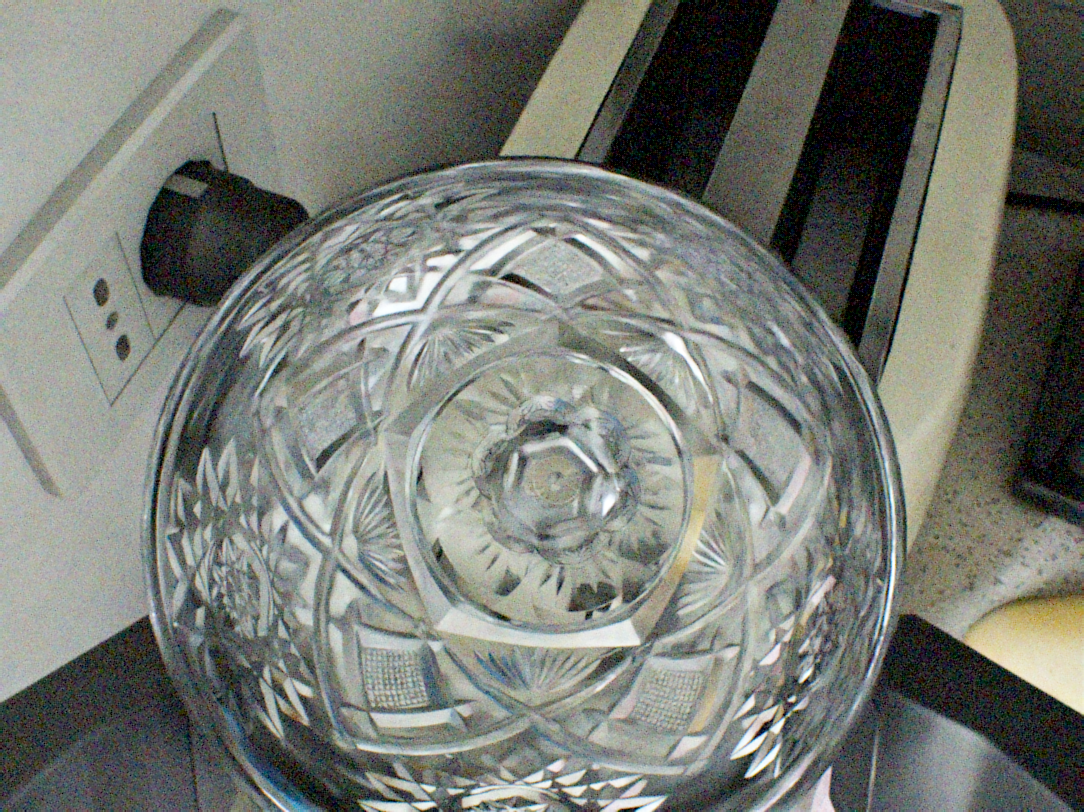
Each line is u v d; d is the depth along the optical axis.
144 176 0.307
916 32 0.445
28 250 0.278
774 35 0.424
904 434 0.334
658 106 0.455
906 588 0.518
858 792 0.142
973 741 0.123
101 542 0.366
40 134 0.276
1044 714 0.125
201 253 0.315
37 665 0.351
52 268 0.284
